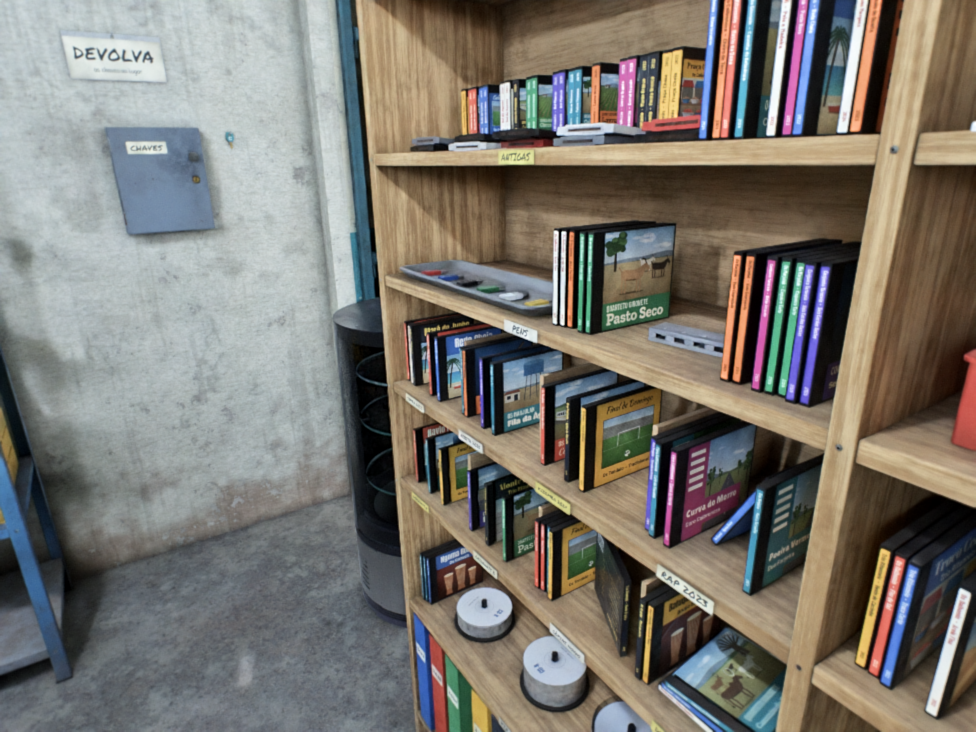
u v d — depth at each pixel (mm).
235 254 2205
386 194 1134
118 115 1911
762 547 611
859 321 447
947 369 529
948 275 479
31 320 1927
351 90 2167
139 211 1945
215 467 2368
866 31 432
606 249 730
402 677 1756
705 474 702
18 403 1966
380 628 1941
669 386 619
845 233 719
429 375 1159
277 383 2415
